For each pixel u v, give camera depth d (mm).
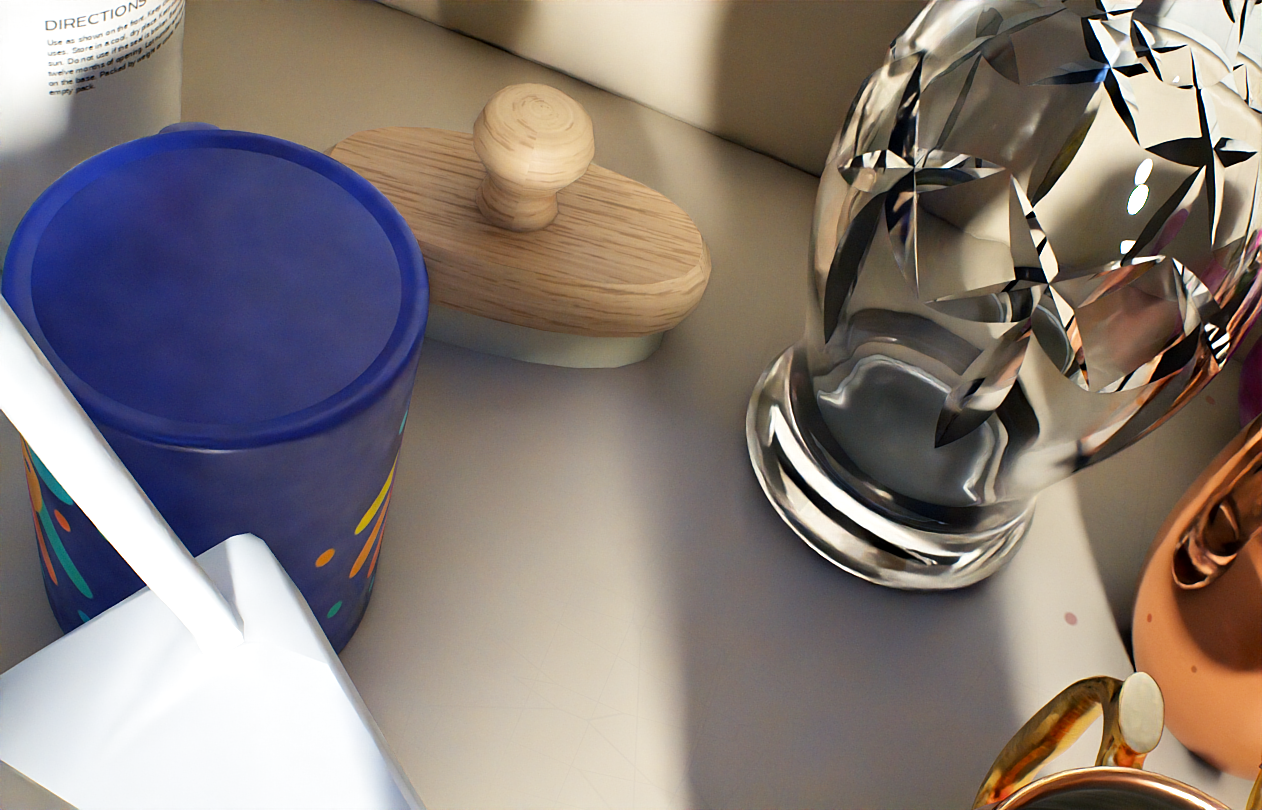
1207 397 461
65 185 253
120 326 237
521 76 470
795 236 454
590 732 322
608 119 468
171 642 151
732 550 367
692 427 390
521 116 348
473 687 321
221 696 147
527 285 364
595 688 330
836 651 355
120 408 225
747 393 404
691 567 360
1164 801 235
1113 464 427
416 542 342
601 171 394
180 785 142
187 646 151
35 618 301
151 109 340
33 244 242
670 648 343
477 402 376
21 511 317
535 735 318
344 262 260
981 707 355
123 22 310
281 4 463
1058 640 376
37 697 148
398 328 253
